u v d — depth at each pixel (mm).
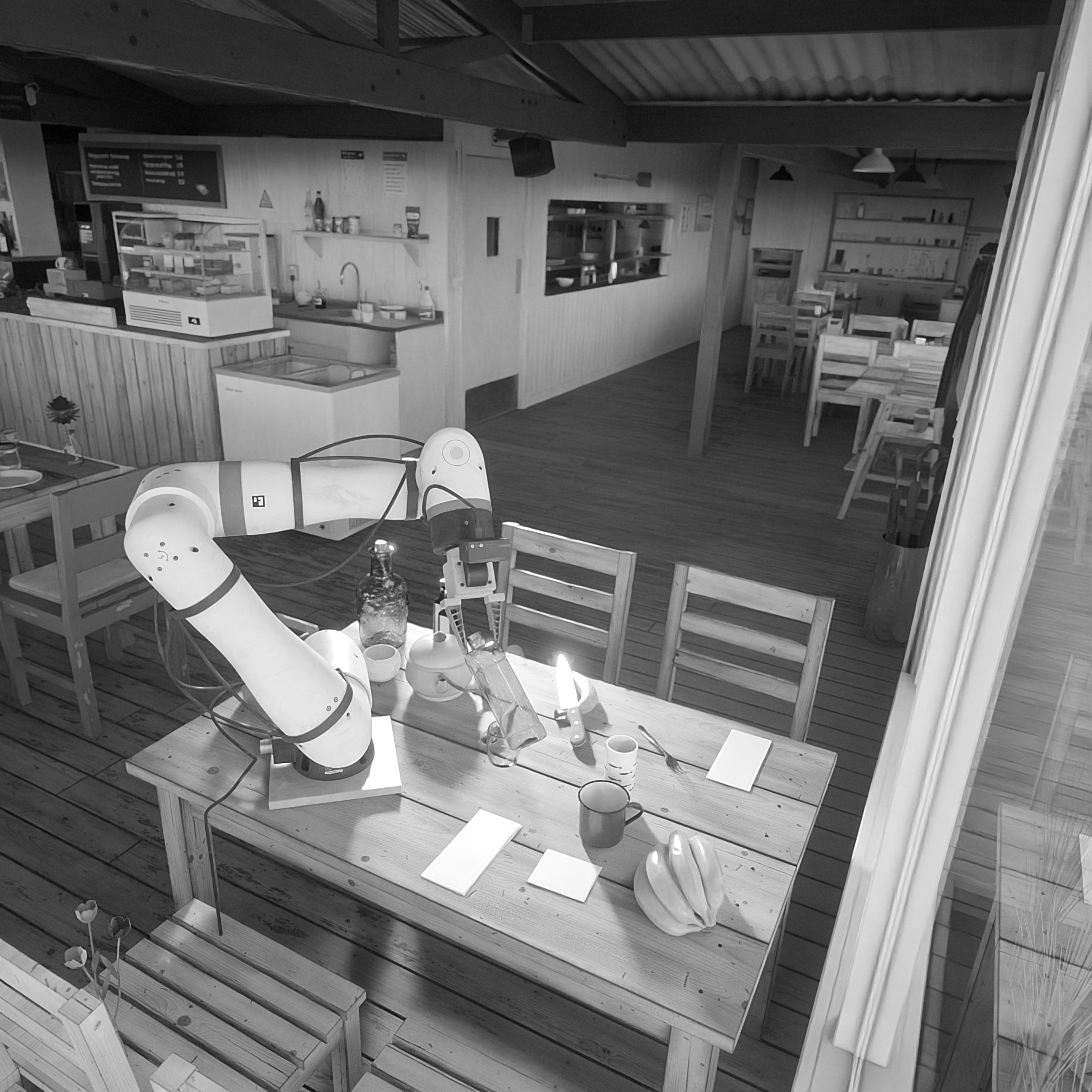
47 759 2843
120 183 7385
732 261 12635
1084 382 912
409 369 6115
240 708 1832
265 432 4559
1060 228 878
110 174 7404
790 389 9082
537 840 1500
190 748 1694
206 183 6963
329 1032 1474
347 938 2226
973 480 991
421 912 1466
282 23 4874
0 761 2823
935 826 1149
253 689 1327
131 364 4843
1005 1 3613
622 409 7883
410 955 2184
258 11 4719
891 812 1171
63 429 5311
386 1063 1424
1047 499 963
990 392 954
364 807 1557
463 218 6258
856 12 3863
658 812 1582
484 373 7067
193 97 7491
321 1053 1499
